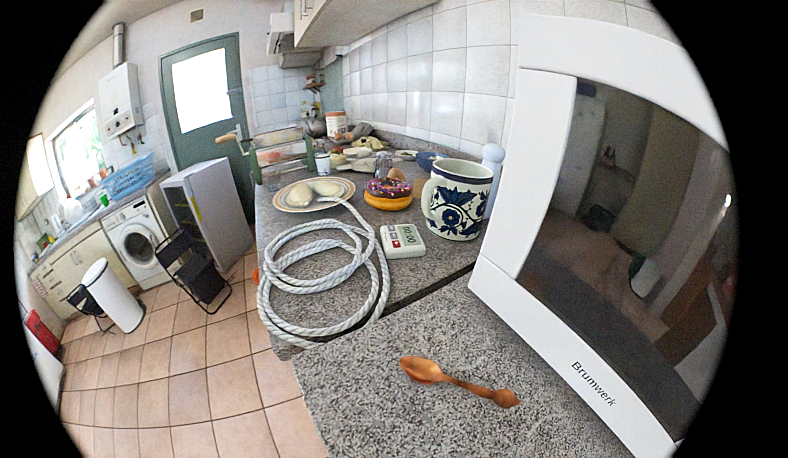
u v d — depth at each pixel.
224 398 0.751
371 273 0.280
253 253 1.739
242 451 0.549
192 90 1.135
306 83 1.652
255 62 1.297
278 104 1.645
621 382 0.065
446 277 0.282
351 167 0.621
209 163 1.280
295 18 0.681
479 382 0.147
